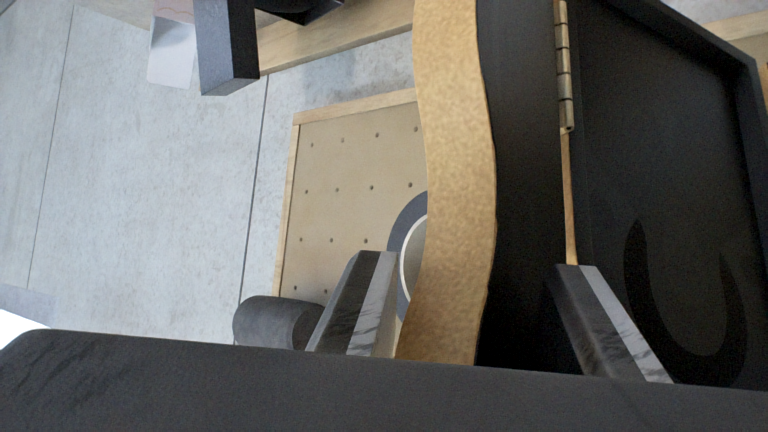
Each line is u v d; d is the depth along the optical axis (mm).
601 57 200
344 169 663
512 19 143
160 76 754
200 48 626
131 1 806
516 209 123
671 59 221
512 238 119
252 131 855
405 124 607
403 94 612
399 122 613
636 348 83
